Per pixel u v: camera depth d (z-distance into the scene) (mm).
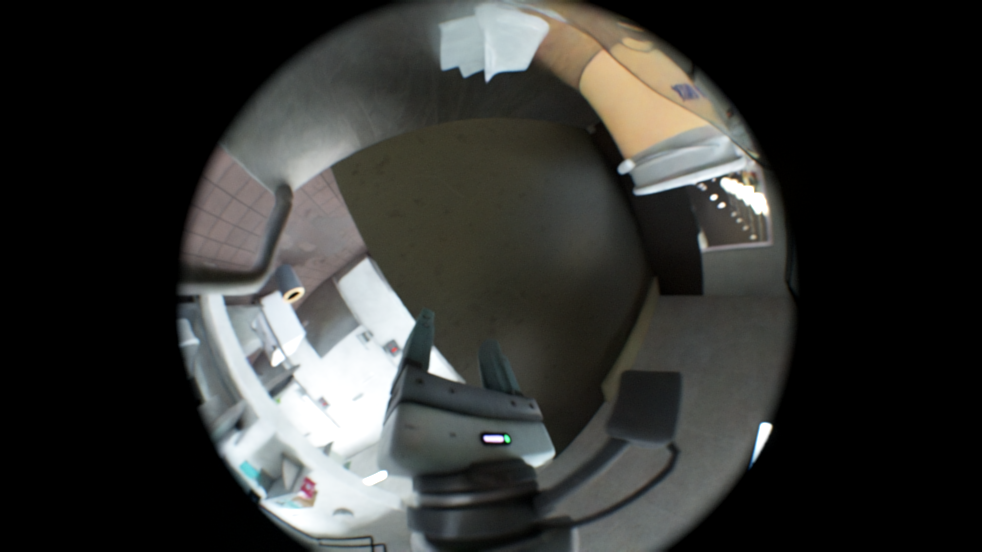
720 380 419
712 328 752
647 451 553
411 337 109
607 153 1246
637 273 1391
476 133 690
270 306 820
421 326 123
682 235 1060
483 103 160
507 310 759
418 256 610
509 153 770
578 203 983
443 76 86
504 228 752
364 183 502
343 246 1552
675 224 1079
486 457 54
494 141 733
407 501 569
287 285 856
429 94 107
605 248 1100
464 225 679
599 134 1139
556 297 876
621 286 1206
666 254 1357
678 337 1069
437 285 641
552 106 206
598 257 1052
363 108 78
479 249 706
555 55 67
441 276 646
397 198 566
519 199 788
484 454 54
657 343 1241
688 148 65
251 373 277
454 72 84
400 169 559
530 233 810
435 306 638
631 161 170
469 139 676
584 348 990
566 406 952
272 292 899
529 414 94
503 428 73
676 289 1409
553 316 868
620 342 1224
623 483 466
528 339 806
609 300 1112
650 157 129
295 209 598
